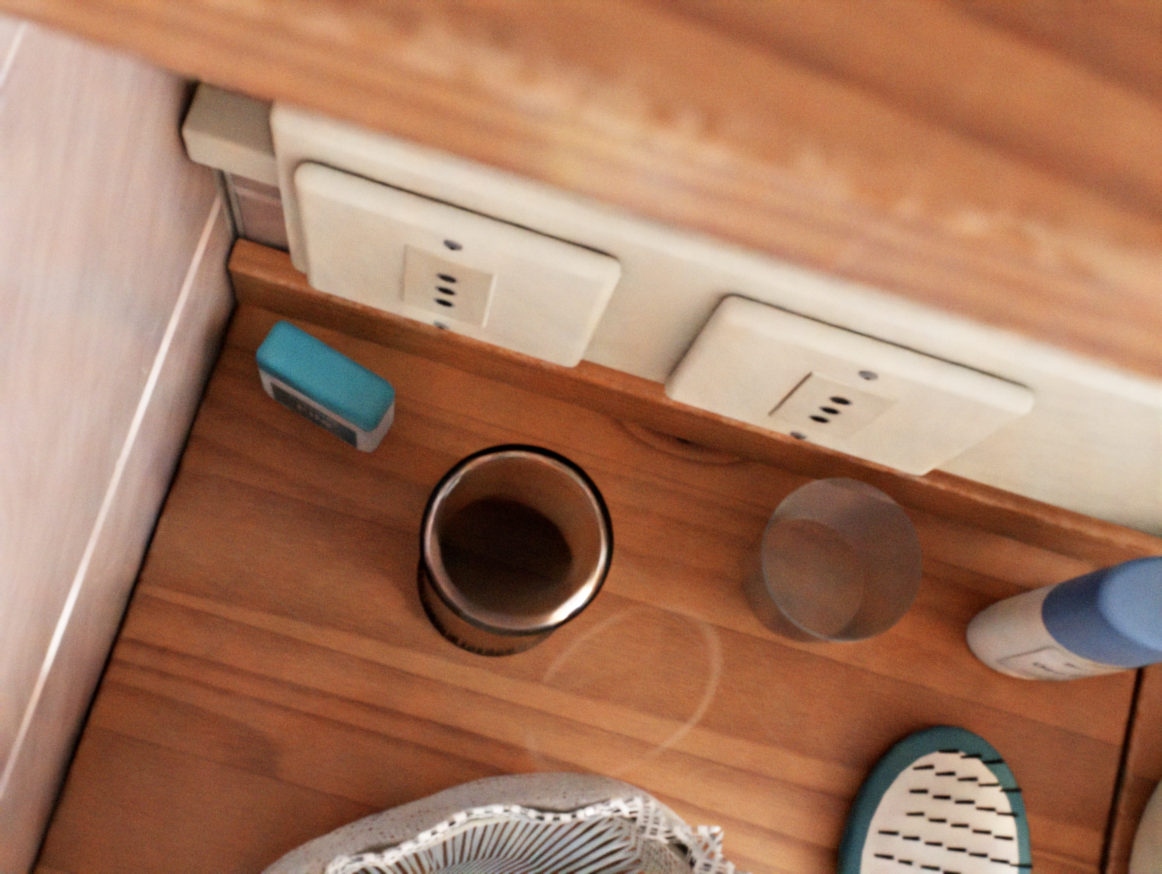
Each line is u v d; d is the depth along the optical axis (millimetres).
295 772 534
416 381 570
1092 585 475
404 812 465
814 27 118
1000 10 121
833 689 566
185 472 551
